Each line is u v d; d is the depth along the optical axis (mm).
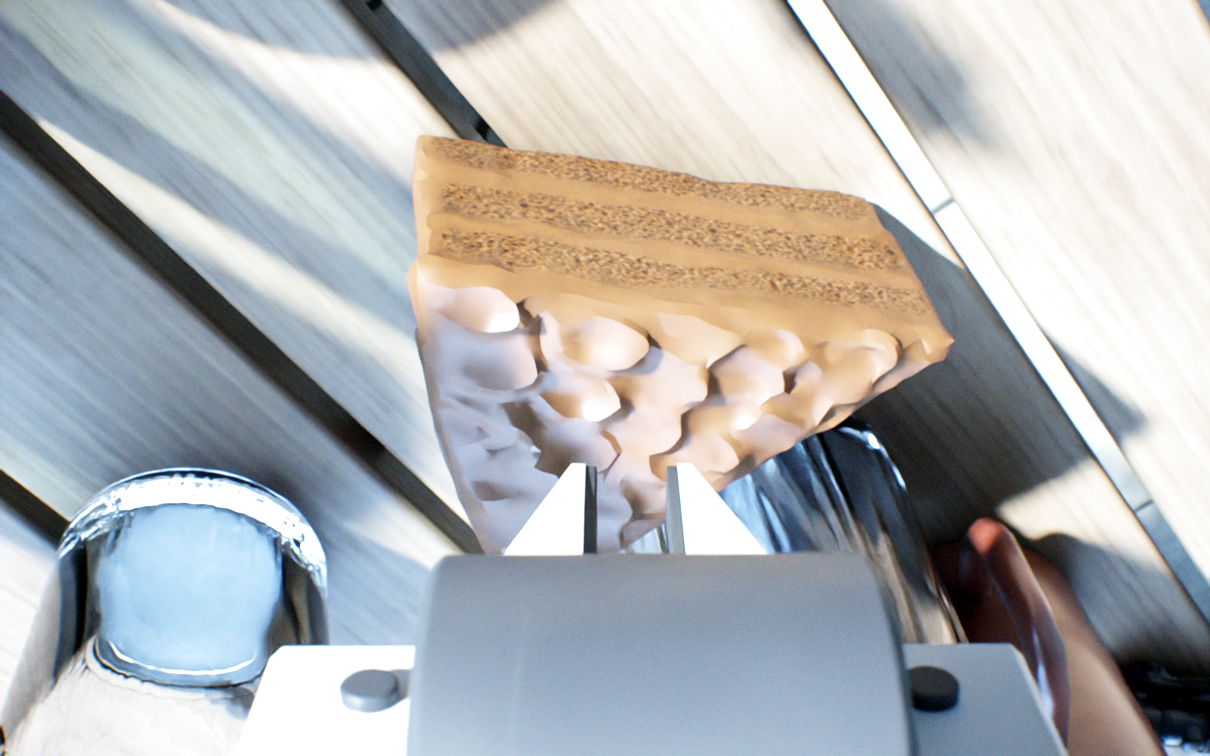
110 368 358
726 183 344
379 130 332
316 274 350
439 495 392
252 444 375
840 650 125
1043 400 399
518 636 126
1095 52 343
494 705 121
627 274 298
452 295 282
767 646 125
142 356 357
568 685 122
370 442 393
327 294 354
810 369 299
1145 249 376
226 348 359
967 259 1260
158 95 321
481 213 306
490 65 327
